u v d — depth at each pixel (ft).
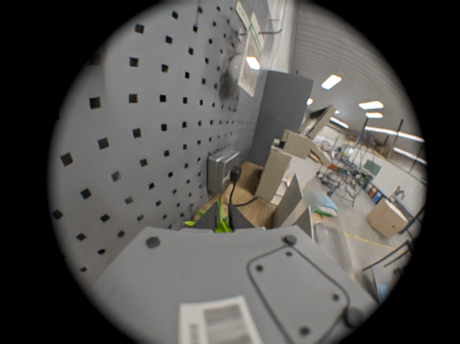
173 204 0.591
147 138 0.313
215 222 0.301
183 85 0.341
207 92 0.492
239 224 0.251
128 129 0.229
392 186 5.855
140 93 0.208
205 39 0.260
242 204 1.201
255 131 2.017
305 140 0.830
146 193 0.384
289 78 1.264
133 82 0.166
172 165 0.494
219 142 0.877
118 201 0.257
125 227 0.294
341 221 4.885
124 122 0.206
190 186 0.712
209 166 0.815
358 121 16.413
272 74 1.333
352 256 2.805
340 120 24.961
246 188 1.503
